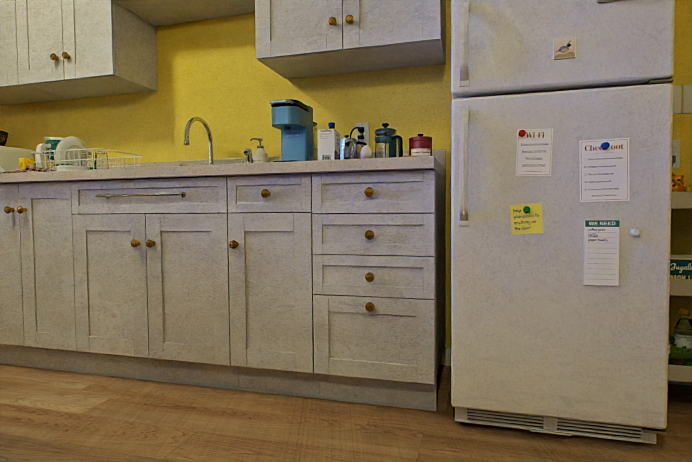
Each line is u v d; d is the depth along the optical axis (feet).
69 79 7.501
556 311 4.504
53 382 6.453
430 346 5.200
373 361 5.417
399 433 4.889
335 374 5.527
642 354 4.315
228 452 4.528
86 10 7.354
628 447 4.560
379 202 5.294
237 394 5.971
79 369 6.858
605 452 4.470
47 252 6.693
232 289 5.860
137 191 6.215
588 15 4.321
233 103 7.852
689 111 6.031
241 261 5.808
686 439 4.709
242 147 7.840
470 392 4.762
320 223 5.499
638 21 4.212
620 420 4.389
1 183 6.910
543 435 4.817
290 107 6.199
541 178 4.491
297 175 5.554
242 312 5.834
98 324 6.487
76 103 8.754
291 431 4.952
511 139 4.552
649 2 4.182
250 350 5.826
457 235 4.732
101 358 6.730
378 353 5.397
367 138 7.222
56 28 7.499
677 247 6.148
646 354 4.306
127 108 8.444
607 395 4.411
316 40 6.301
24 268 6.791
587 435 4.640
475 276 4.700
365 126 7.223
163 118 8.243
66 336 6.628
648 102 4.217
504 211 4.598
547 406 4.563
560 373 4.518
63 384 6.374
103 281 6.432
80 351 6.839
